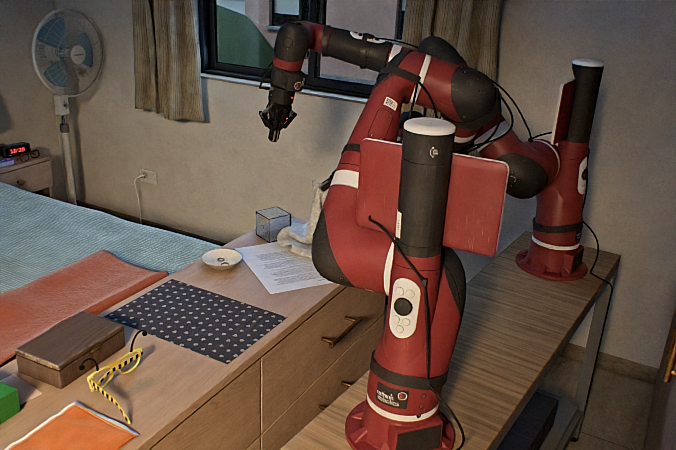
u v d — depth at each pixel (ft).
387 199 3.781
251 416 4.946
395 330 3.787
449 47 5.902
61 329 4.596
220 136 11.186
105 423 3.982
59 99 11.618
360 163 3.801
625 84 7.929
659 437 5.168
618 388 8.790
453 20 8.116
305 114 10.235
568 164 6.109
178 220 12.300
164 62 10.505
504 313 5.703
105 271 6.859
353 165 4.281
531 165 5.729
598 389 8.750
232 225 11.690
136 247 7.707
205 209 11.882
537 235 6.433
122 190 12.780
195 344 4.817
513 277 6.350
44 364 4.266
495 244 3.589
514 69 8.500
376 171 3.756
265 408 5.113
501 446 6.436
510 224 9.186
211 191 11.676
